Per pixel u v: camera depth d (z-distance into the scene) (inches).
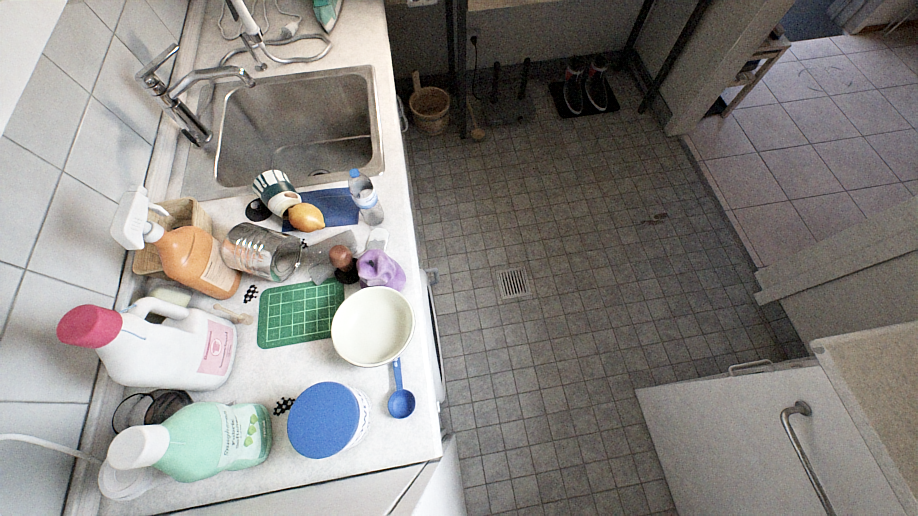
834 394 27.35
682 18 72.44
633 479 53.90
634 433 56.51
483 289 66.89
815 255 55.65
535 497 53.06
